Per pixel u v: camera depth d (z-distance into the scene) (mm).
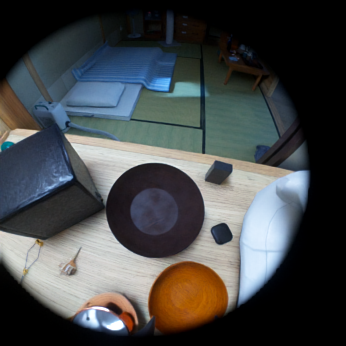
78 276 250
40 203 183
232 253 255
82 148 400
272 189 189
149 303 186
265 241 205
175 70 2085
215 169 282
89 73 1900
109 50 2396
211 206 303
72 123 1478
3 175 196
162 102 1696
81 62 1961
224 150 1313
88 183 260
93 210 286
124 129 1507
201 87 1830
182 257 259
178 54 2400
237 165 347
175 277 232
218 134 1411
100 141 407
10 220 174
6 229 185
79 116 1656
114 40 2699
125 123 1550
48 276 249
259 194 216
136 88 1741
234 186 321
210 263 250
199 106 1634
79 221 296
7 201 175
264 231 210
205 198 312
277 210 199
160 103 1689
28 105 1343
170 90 1815
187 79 1941
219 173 289
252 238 220
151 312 183
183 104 1662
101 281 245
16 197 177
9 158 211
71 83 1883
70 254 269
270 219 208
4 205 172
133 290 236
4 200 176
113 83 1598
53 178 189
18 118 462
